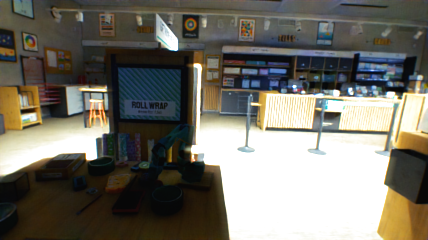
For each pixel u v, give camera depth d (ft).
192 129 2.713
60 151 9.818
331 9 19.314
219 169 3.302
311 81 21.898
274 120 15.256
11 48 13.450
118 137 4.290
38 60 15.818
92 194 2.448
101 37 21.253
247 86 22.031
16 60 13.870
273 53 20.058
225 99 20.966
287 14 20.713
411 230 3.888
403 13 19.312
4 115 12.924
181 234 1.880
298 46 21.315
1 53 12.770
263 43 21.285
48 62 16.761
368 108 15.037
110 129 4.640
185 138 2.732
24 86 14.187
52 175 2.708
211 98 22.322
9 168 7.824
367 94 21.441
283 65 20.750
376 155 10.967
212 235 1.883
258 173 8.373
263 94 15.927
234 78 21.894
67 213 2.087
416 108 10.542
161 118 4.571
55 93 16.936
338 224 5.433
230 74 21.816
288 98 14.994
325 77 20.545
